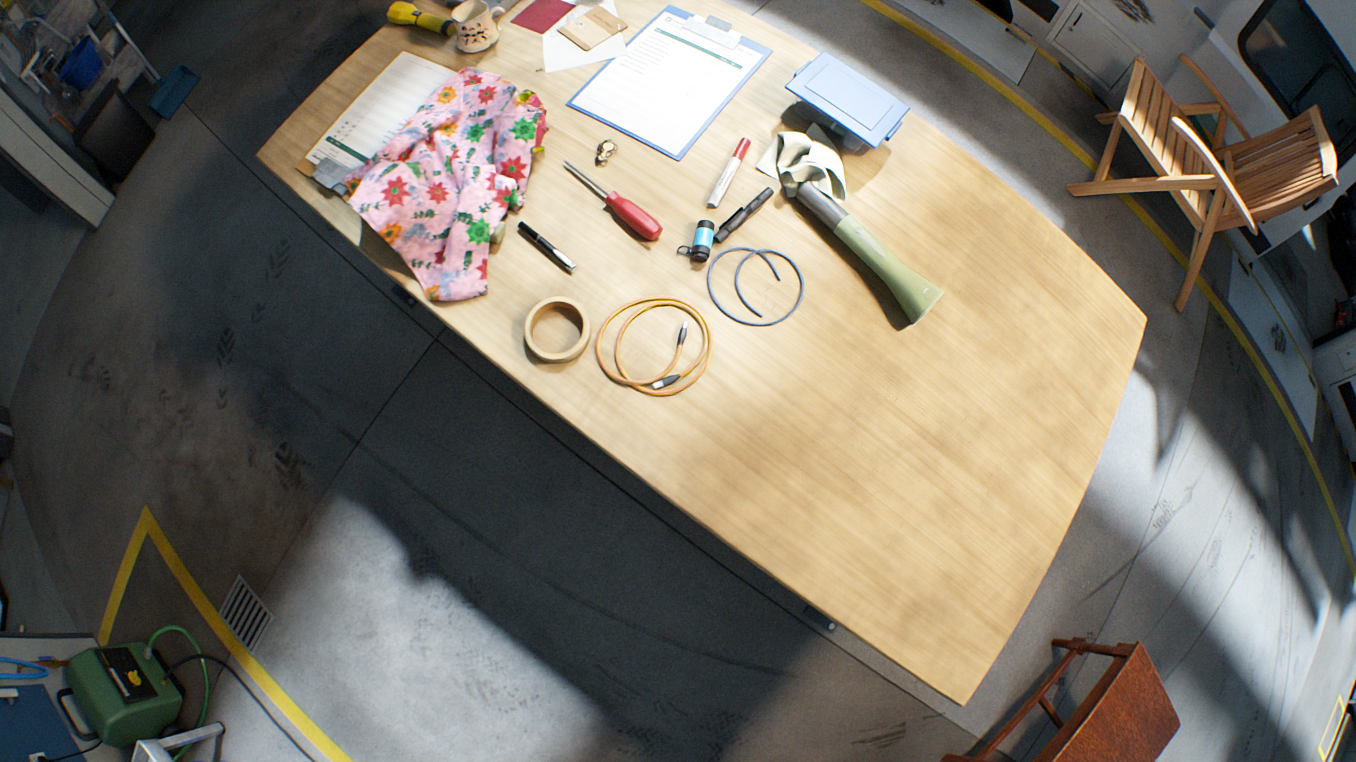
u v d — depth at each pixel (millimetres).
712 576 1632
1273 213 1133
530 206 963
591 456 1688
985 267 966
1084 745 1108
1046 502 887
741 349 923
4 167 1314
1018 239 982
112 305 1746
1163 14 1455
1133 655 1156
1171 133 1529
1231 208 1392
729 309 935
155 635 1394
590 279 939
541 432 1697
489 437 1690
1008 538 875
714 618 1609
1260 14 943
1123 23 1686
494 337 918
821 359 924
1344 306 1832
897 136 1014
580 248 950
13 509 1515
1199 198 1507
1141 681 1139
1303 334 1899
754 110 1013
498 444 1687
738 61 1033
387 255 942
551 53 1033
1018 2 2056
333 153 980
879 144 923
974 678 828
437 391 1712
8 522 1495
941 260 965
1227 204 1431
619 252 950
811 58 1046
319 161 977
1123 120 1488
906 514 880
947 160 1009
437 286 927
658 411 902
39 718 775
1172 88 1672
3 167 1304
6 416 1572
